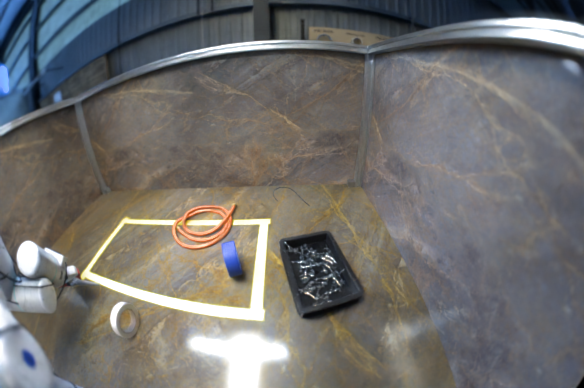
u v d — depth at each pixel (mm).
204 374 325
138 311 449
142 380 258
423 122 508
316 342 420
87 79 1533
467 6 1066
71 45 1226
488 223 277
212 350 390
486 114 261
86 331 311
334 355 382
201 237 780
